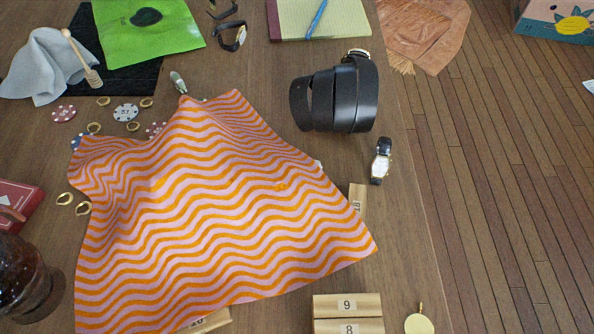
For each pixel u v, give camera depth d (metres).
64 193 0.516
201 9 0.762
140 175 0.424
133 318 0.428
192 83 0.644
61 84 0.616
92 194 0.514
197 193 0.430
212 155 0.457
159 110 0.608
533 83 1.712
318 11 0.738
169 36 0.680
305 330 0.426
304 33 0.712
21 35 0.708
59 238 0.483
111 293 0.444
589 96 1.671
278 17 0.738
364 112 0.513
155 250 0.444
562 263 1.238
